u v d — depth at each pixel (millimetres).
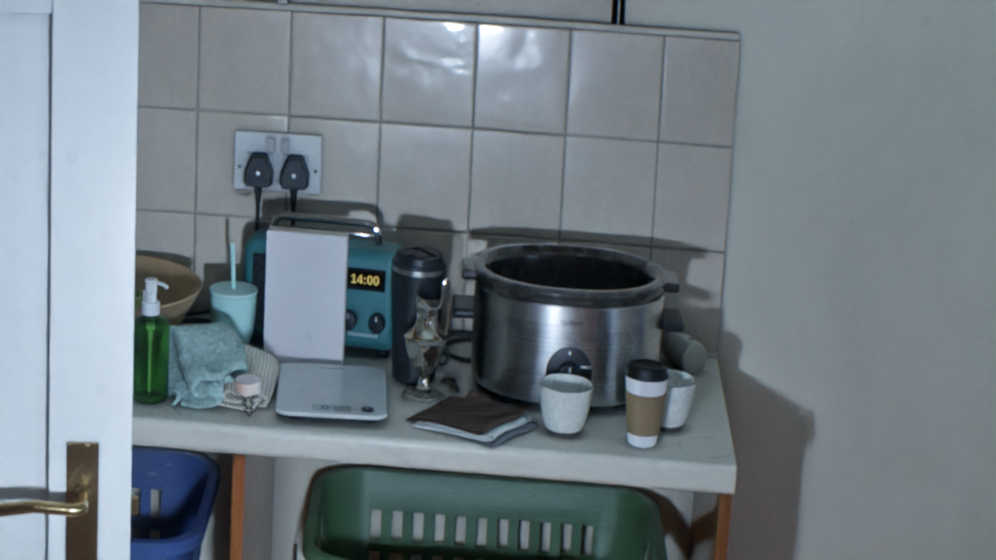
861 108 3955
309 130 4134
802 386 4098
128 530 3216
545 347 3815
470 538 4218
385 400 3831
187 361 3866
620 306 3786
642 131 4028
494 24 4029
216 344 3893
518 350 3835
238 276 4226
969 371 4035
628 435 3725
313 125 4131
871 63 3932
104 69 3051
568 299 3782
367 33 4072
